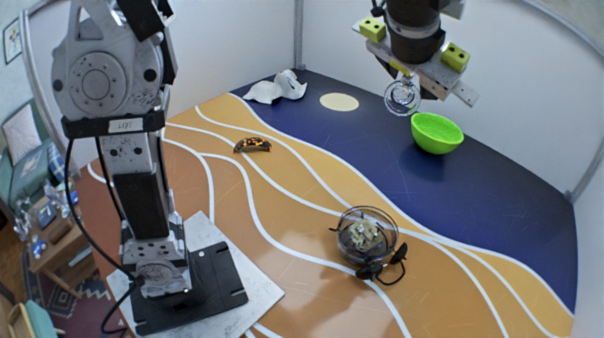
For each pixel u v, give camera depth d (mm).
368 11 795
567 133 486
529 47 476
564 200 540
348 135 736
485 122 712
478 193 568
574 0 342
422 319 345
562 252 398
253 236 470
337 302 377
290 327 343
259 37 921
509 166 662
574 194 506
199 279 349
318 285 400
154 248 221
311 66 1125
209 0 674
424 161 659
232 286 373
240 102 878
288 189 566
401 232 483
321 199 547
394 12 197
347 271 420
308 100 899
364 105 890
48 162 1200
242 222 493
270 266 424
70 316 822
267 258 436
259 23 882
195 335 312
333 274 416
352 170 621
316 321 352
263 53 982
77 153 563
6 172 955
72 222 864
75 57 93
